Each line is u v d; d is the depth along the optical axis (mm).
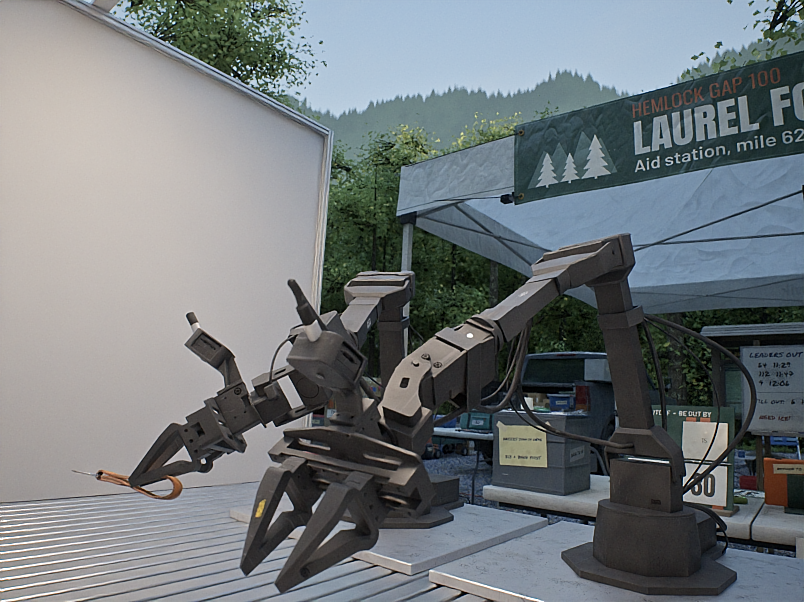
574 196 3132
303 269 1510
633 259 668
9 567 610
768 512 1692
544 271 648
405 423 447
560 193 1929
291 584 355
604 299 717
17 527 779
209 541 793
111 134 1120
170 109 1229
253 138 1407
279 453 455
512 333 560
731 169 3472
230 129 1354
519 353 689
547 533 884
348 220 26932
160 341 1176
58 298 1021
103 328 1084
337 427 428
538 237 3492
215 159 1315
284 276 1456
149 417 1144
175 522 889
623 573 651
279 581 350
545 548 791
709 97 1667
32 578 584
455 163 2279
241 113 1383
